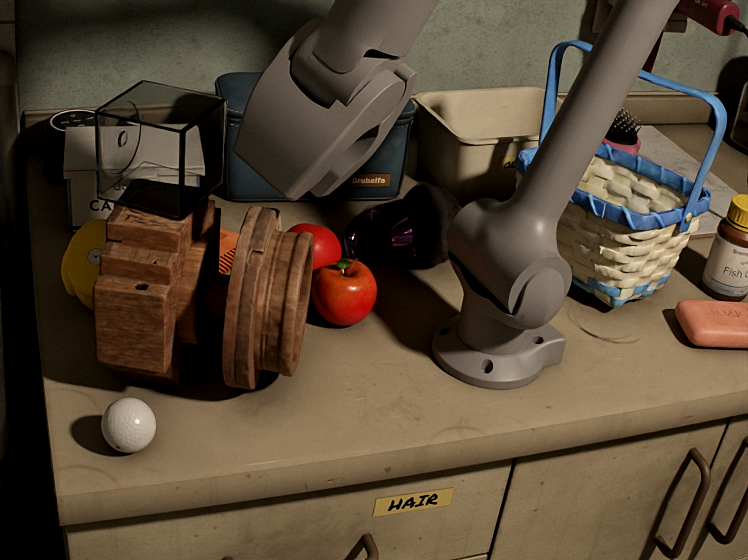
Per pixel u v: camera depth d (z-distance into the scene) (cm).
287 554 86.0
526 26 132.6
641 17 77.6
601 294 100.0
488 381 88.0
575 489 94.7
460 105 124.8
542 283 82.3
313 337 92.2
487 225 86.0
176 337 80.5
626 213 93.2
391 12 67.6
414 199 103.9
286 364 79.2
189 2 115.9
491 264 84.3
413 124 133.3
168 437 78.5
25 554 149.1
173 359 80.7
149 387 83.4
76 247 89.6
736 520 102.0
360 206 114.6
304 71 71.4
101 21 113.5
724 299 105.3
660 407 89.4
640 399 89.4
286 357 78.6
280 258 78.5
